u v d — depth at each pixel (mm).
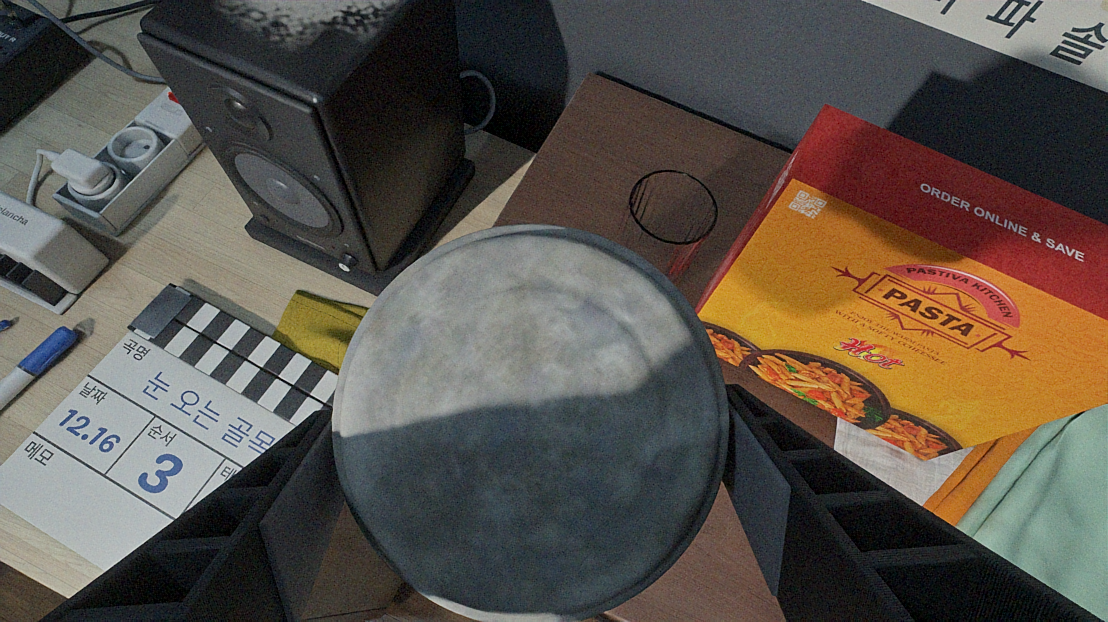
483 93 737
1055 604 65
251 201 563
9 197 543
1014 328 314
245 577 82
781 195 316
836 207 305
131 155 630
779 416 109
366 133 453
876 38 483
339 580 691
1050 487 436
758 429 104
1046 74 452
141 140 640
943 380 377
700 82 590
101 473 515
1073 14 412
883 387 414
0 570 1112
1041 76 455
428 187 608
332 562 633
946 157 319
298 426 114
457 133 618
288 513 95
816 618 83
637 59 599
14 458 513
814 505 83
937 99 504
